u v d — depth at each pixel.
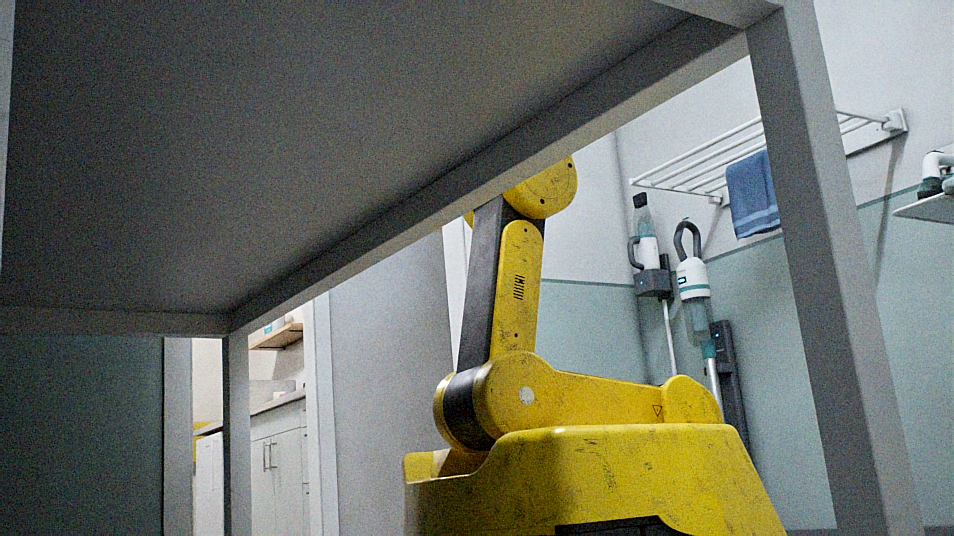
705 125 3.215
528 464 1.329
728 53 0.959
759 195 2.734
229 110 1.105
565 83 1.110
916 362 2.486
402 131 1.210
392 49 0.992
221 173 1.301
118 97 1.048
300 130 1.179
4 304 1.917
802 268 0.833
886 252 2.585
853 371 0.782
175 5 0.873
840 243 0.816
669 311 3.299
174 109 1.090
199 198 1.393
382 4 0.902
